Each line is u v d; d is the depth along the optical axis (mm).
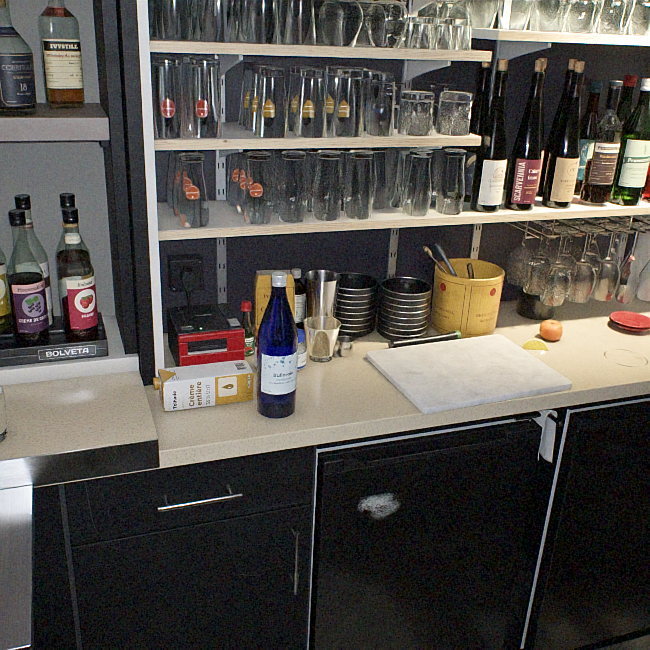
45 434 1392
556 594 2022
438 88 1910
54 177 1683
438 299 1975
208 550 1568
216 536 1561
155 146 1474
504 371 1761
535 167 1806
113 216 1581
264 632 1714
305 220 1674
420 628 1887
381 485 1657
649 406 1895
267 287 1795
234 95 1744
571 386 1724
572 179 1862
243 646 1708
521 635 2138
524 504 1840
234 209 1737
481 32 1690
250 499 1554
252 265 1925
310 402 1610
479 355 1839
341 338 1850
